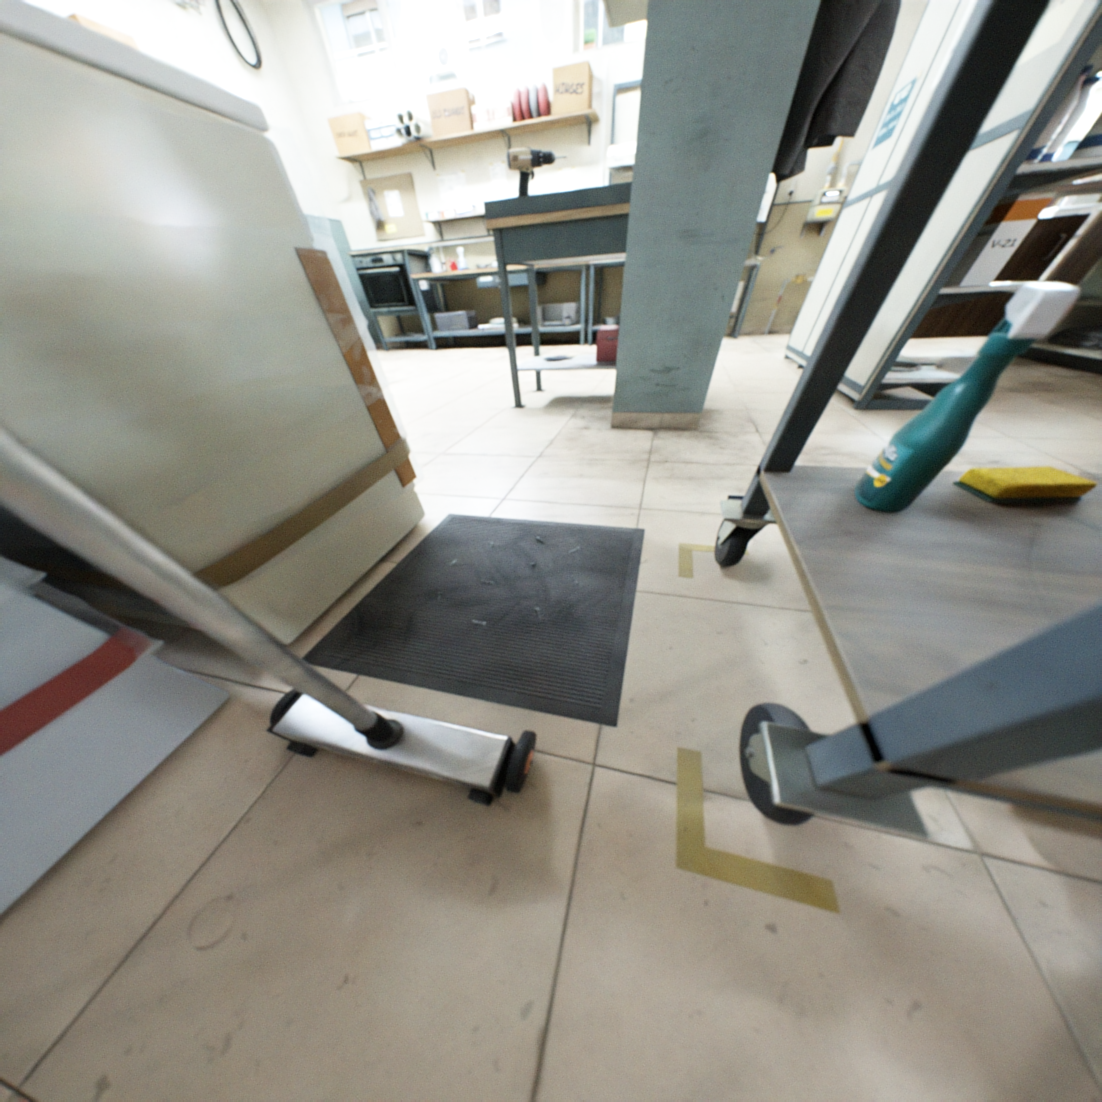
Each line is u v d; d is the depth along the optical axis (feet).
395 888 1.292
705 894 1.236
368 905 1.259
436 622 2.334
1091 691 0.462
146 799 1.577
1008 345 1.127
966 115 1.000
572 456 4.591
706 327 4.221
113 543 0.588
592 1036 1.013
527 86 10.186
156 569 0.647
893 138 5.767
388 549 2.940
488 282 12.786
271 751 1.719
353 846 1.399
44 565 1.746
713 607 2.324
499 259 5.082
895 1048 0.971
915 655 0.960
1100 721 0.483
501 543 3.034
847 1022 1.009
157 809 1.542
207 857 1.401
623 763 1.591
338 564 2.450
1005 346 1.131
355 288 15.088
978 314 8.008
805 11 2.638
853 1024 1.005
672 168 3.353
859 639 1.011
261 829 1.462
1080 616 0.487
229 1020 1.070
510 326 5.707
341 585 2.508
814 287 7.964
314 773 1.627
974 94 0.973
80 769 1.383
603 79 10.071
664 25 2.808
